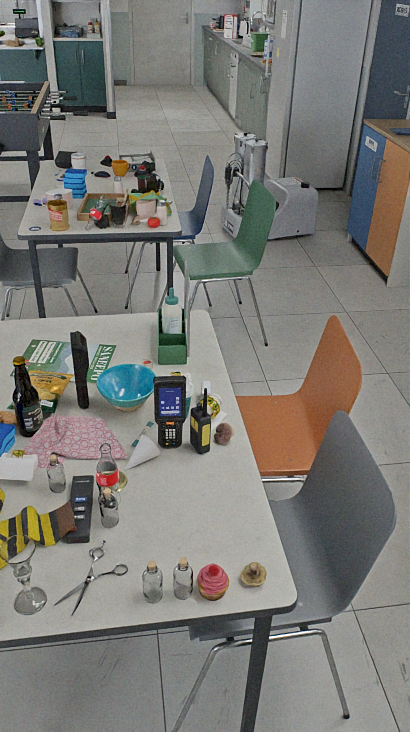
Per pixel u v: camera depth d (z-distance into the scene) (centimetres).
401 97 438.7
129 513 135.3
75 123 757.4
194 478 144.9
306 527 168.8
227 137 718.3
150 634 189.7
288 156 534.6
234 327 348.7
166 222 279.4
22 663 180.4
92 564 122.8
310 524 168.2
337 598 149.3
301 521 171.2
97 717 168.1
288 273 410.6
